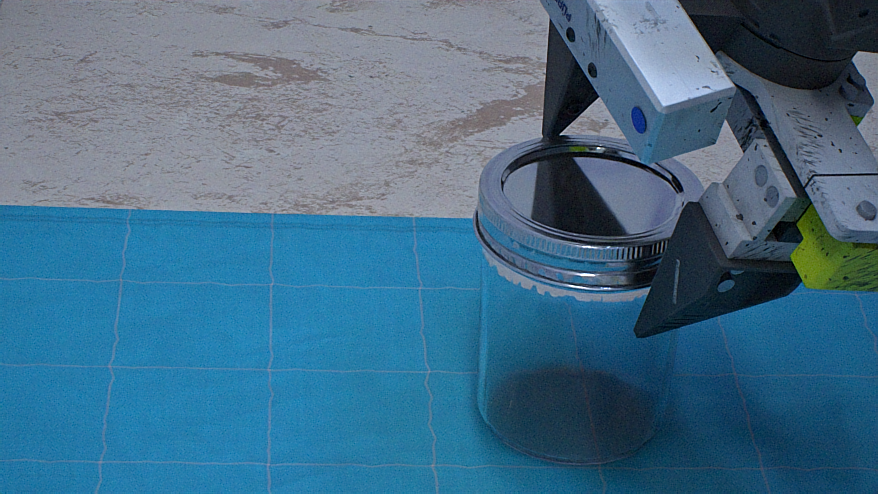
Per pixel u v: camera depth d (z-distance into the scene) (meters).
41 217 0.887
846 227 0.651
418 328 0.835
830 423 0.798
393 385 0.804
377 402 0.795
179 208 0.900
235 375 0.804
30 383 0.794
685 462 0.774
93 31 1.026
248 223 0.891
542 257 0.724
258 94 0.983
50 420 0.776
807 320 0.853
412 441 0.777
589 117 0.981
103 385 0.795
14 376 0.797
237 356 0.814
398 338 0.829
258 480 0.754
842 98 0.694
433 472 0.763
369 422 0.785
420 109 0.979
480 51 1.028
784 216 0.672
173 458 0.762
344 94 0.987
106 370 0.803
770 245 0.681
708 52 0.642
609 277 0.723
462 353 0.823
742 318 0.852
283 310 0.841
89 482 0.749
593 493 0.757
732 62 0.682
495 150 0.952
